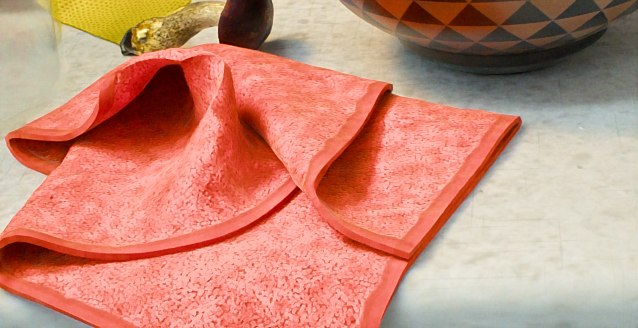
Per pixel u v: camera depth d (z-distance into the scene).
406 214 0.358
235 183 0.372
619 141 0.392
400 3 0.398
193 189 0.365
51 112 0.426
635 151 0.385
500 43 0.405
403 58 0.466
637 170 0.375
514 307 0.332
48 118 0.421
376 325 0.330
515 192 0.371
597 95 0.422
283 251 0.350
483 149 0.385
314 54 0.478
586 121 0.406
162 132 0.416
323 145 0.371
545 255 0.340
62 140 0.405
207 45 0.452
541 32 0.398
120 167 0.396
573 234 0.347
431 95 0.435
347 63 0.467
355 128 0.388
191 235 0.358
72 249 0.353
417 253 0.344
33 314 0.352
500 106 0.422
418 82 0.446
